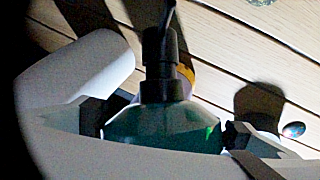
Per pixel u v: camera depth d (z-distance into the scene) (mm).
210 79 317
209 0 234
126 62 308
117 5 275
